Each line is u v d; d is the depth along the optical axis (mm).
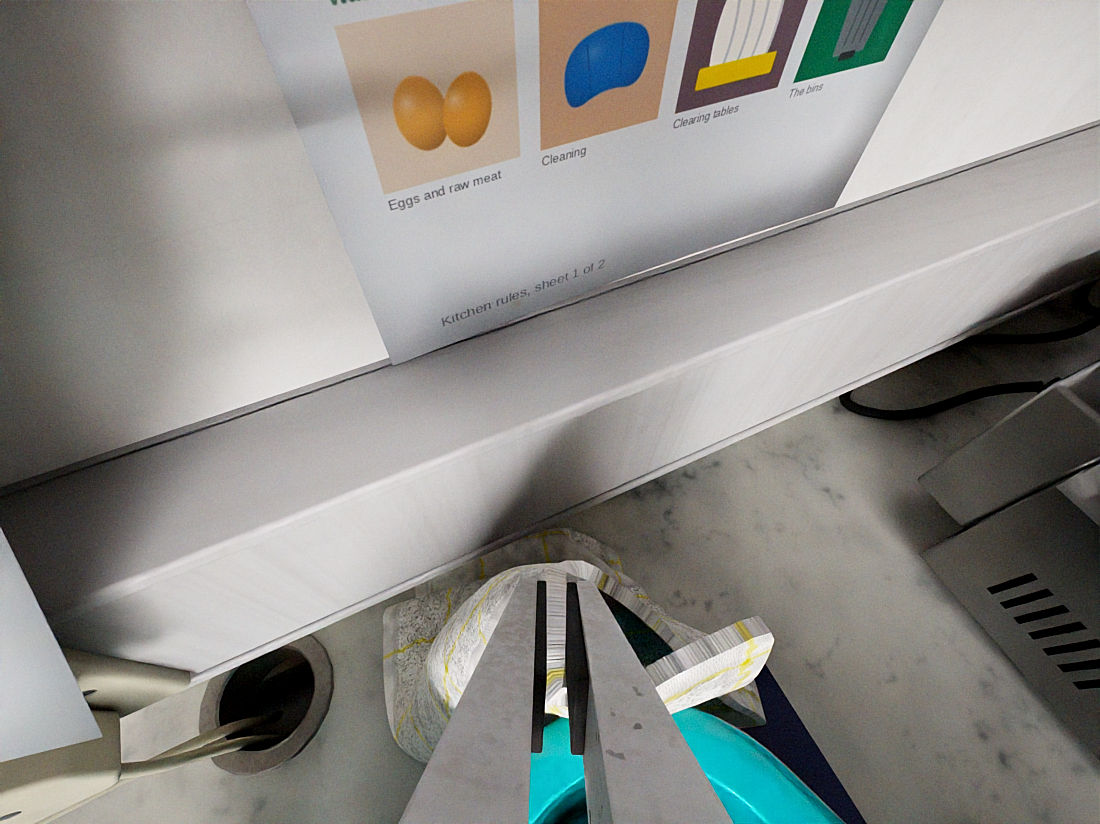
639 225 188
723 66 152
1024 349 456
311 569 192
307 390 182
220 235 130
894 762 288
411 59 114
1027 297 335
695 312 204
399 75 115
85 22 92
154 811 274
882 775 284
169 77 102
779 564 349
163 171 114
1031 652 285
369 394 181
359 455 168
